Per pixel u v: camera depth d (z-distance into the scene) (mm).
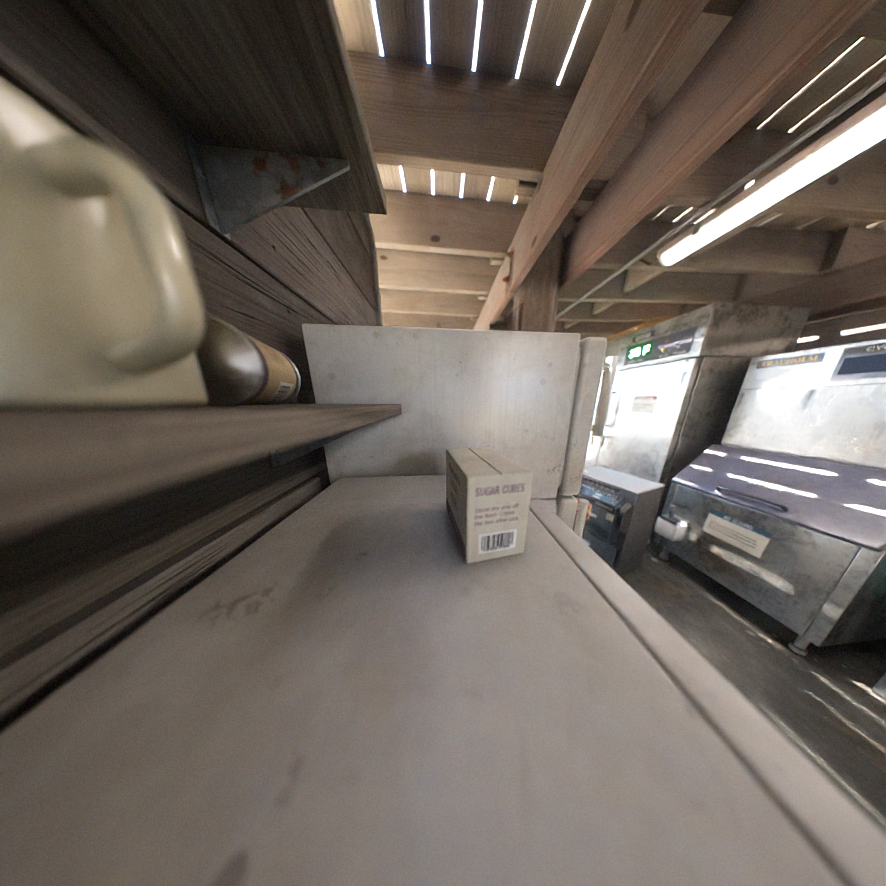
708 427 1557
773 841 65
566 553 196
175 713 92
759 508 1123
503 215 1062
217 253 246
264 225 314
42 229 64
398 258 1394
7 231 59
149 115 190
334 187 268
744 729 89
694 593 1383
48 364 67
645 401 1751
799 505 1029
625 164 675
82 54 154
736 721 91
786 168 670
